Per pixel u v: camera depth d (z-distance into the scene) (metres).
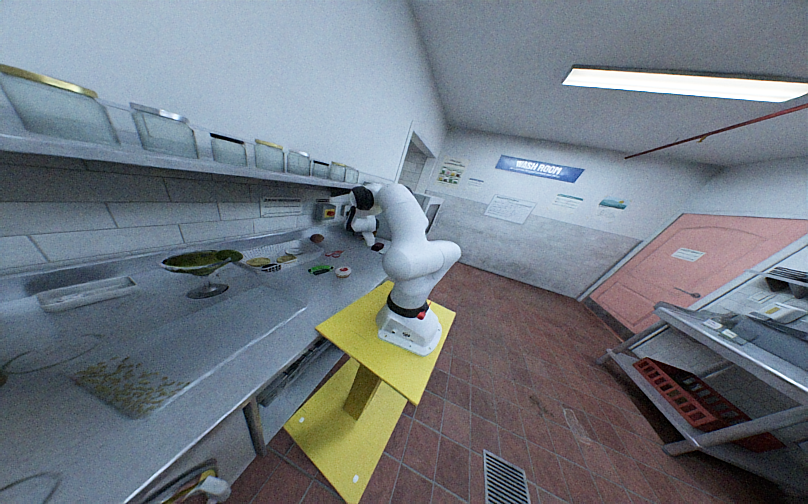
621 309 2.065
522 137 2.225
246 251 0.688
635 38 0.851
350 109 0.903
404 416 0.859
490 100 1.623
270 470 0.626
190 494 0.348
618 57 0.960
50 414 0.245
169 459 0.233
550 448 0.868
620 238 2.282
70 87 0.269
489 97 1.582
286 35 0.564
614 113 1.407
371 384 0.635
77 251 0.418
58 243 0.393
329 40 0.677
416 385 0.372
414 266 0.325
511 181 2.435
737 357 0.875
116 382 0.286
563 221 2.409
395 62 1.024
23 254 0.366
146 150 0.371
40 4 0.289
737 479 0.921
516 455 0.814
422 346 0.458
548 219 2.458
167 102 0.432
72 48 0.322
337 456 0.684
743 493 0.870
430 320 0.484
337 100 0.818
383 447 0.735
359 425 0.783
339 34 0.697
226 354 0.364
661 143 1.664
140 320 0.389
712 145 1.517
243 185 0.648
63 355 0.306
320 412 0.795
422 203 1.163
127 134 0.403
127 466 0.221
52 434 0.231
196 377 0.318
